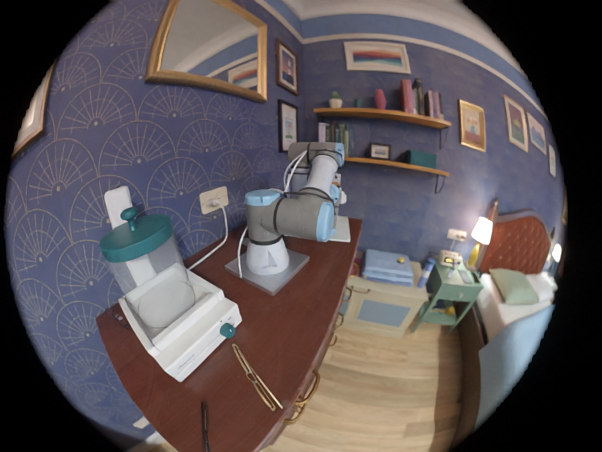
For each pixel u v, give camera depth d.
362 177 1.254
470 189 0.817
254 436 0.109
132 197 0.363
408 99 0.739
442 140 0.834
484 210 0.776
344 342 1.115
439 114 0.670
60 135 0.106
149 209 0.421
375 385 0.719
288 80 0.925
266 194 0.415
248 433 0.113
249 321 0.332
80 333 0.163
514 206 0.541
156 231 0.208
